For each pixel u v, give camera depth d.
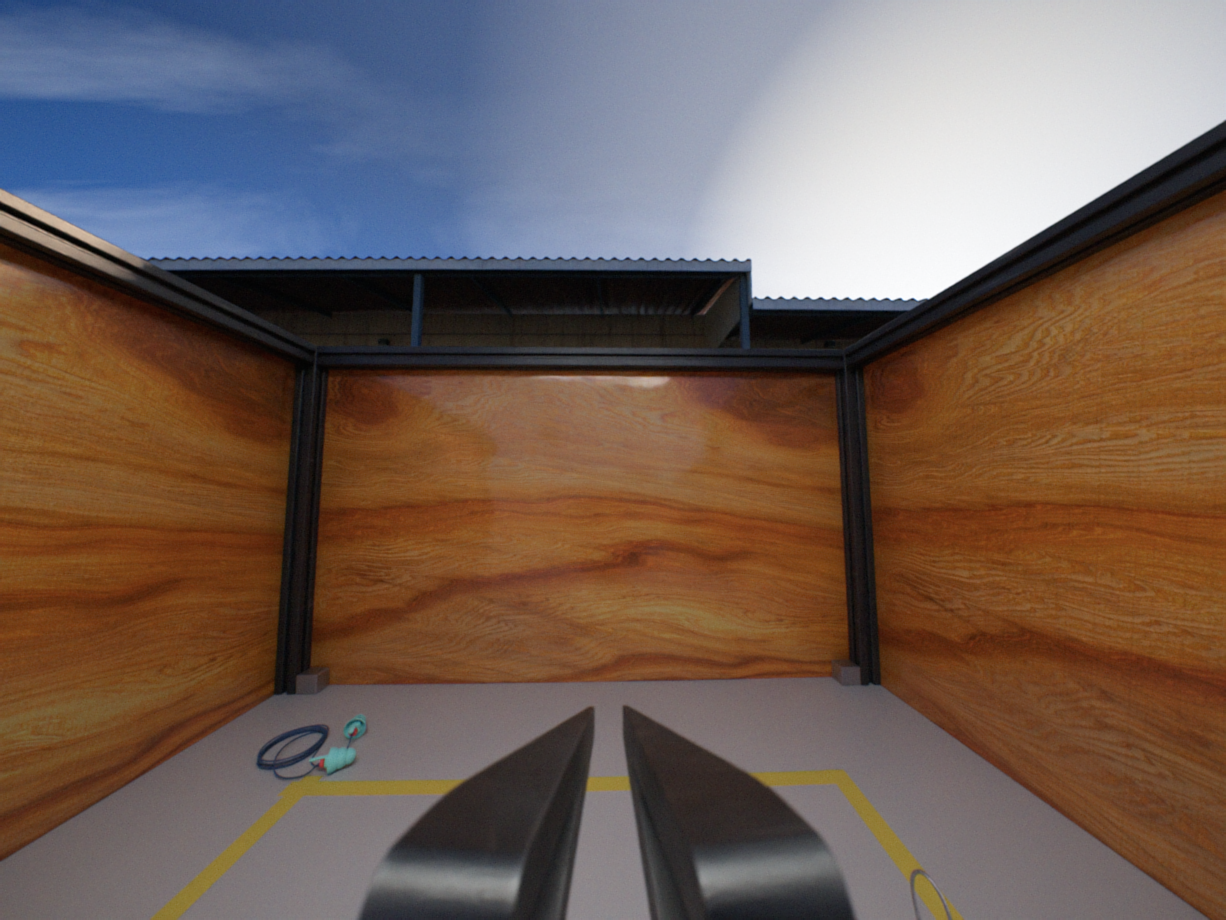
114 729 0.485
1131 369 0.390
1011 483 0.511
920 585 0.663
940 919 0.338
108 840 0.414
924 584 0.655
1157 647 0.370
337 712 0.669
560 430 0.825
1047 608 0.467
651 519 0.813
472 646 0.780
